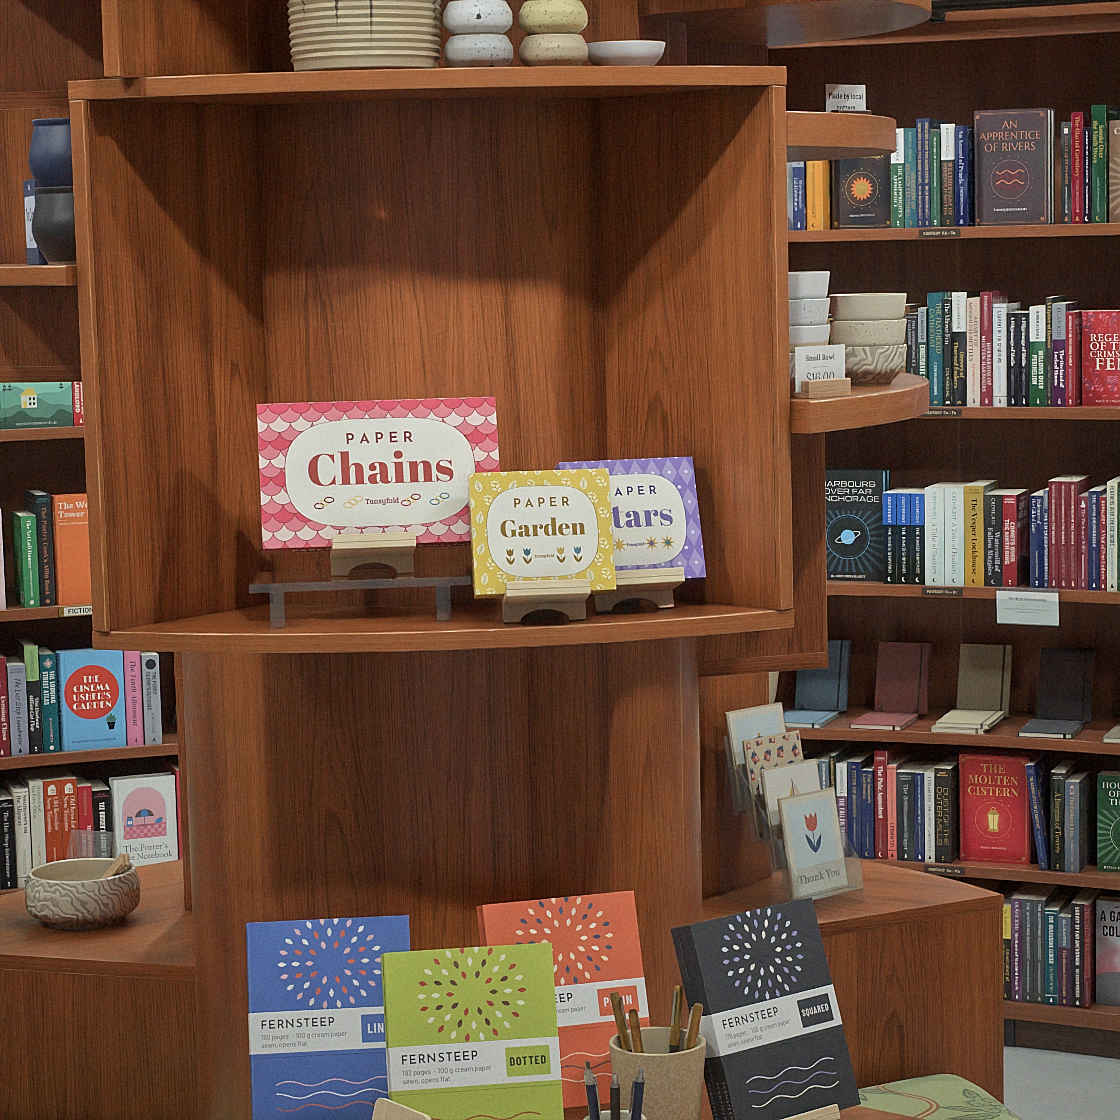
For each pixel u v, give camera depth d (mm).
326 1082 2978
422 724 3128
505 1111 2848
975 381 5808
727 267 3009
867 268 6155
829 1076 2996
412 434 2994
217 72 2993
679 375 3077
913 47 6057
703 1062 2905
